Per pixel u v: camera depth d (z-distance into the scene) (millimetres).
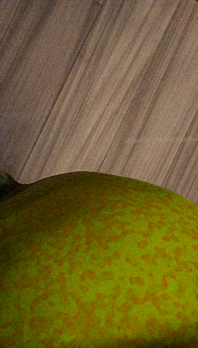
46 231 162
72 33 393
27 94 388
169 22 416
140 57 412
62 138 401
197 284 157
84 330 151
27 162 395
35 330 152
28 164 395
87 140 407
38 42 386
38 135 395
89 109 404
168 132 428
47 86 392
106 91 407
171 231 162
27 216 166
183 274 157
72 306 152
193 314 154
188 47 424
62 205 167
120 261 156
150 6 409
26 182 396
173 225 164
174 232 162
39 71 389
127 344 151
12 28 379
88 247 158
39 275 156
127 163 420
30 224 164
